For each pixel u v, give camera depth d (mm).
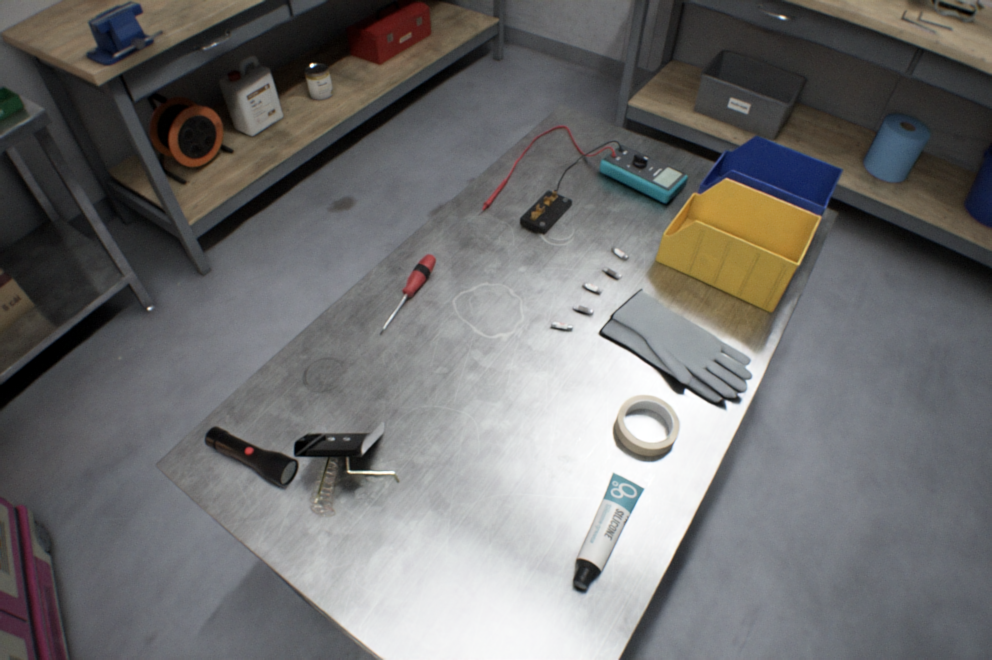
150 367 2018
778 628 1521
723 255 1035
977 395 1972
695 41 2803
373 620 741
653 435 907
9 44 1811
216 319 2152
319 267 2317
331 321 1040
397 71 2769
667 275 1115
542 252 1150
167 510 1705
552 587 769
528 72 3249
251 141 2420
